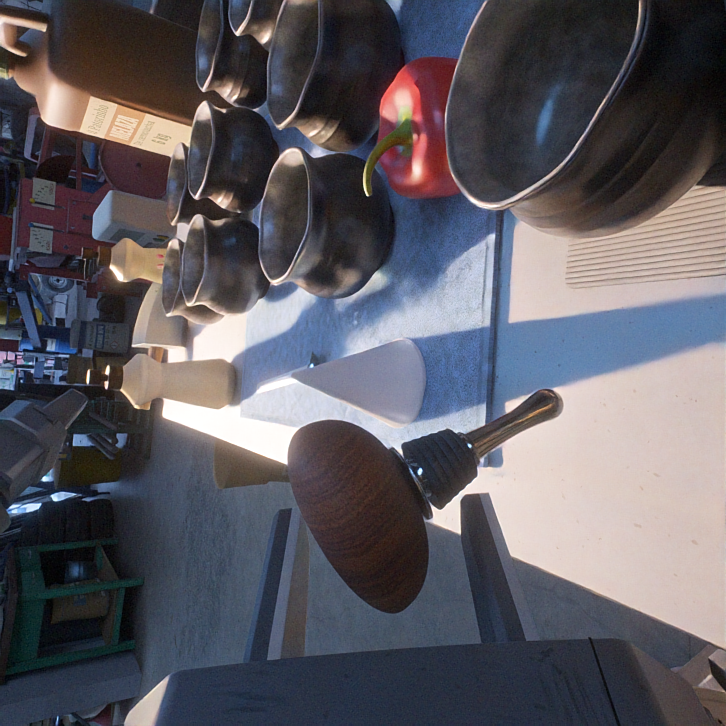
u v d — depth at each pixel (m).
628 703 0.115
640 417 0.303
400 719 0.115
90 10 0.773
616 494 0.311
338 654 0.126
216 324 0.931
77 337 6.118
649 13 0.219
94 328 6.200
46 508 6.081
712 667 0.930
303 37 0.534
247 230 0.704
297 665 0.125
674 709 0.119
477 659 0.123
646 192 0.257
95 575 5.563
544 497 0.350
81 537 6.022
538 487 0.354
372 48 0.464
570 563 0.332
